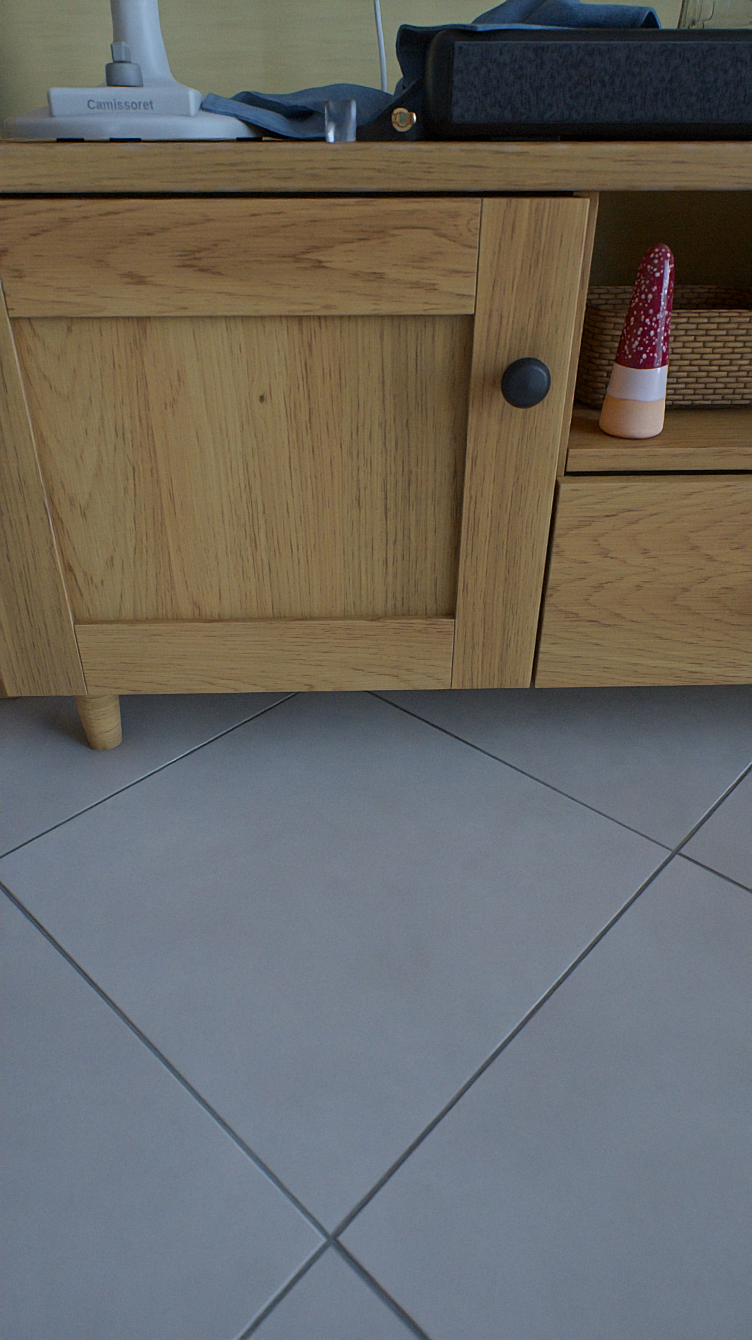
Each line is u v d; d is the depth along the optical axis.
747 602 0.710
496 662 0.734
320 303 0.577
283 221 0.550
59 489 0.649
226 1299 0.438
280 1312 0.433
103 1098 0.529
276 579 0.695
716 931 0.638
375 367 0.608
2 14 0.843
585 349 0.724
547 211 0.551
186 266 0.563
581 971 0.608
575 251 0.564
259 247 0.558
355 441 0.636
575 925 0.643
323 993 0.593
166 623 0.706
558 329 0.590
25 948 0.626
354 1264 0.452
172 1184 0.485
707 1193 0.481
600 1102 0.526
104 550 0.677
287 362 0.605
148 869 0.693
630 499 0.658
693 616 0.716
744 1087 0.534
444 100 0.577
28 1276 0.447
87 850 0.711
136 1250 0.457
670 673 0.745
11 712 0.880
